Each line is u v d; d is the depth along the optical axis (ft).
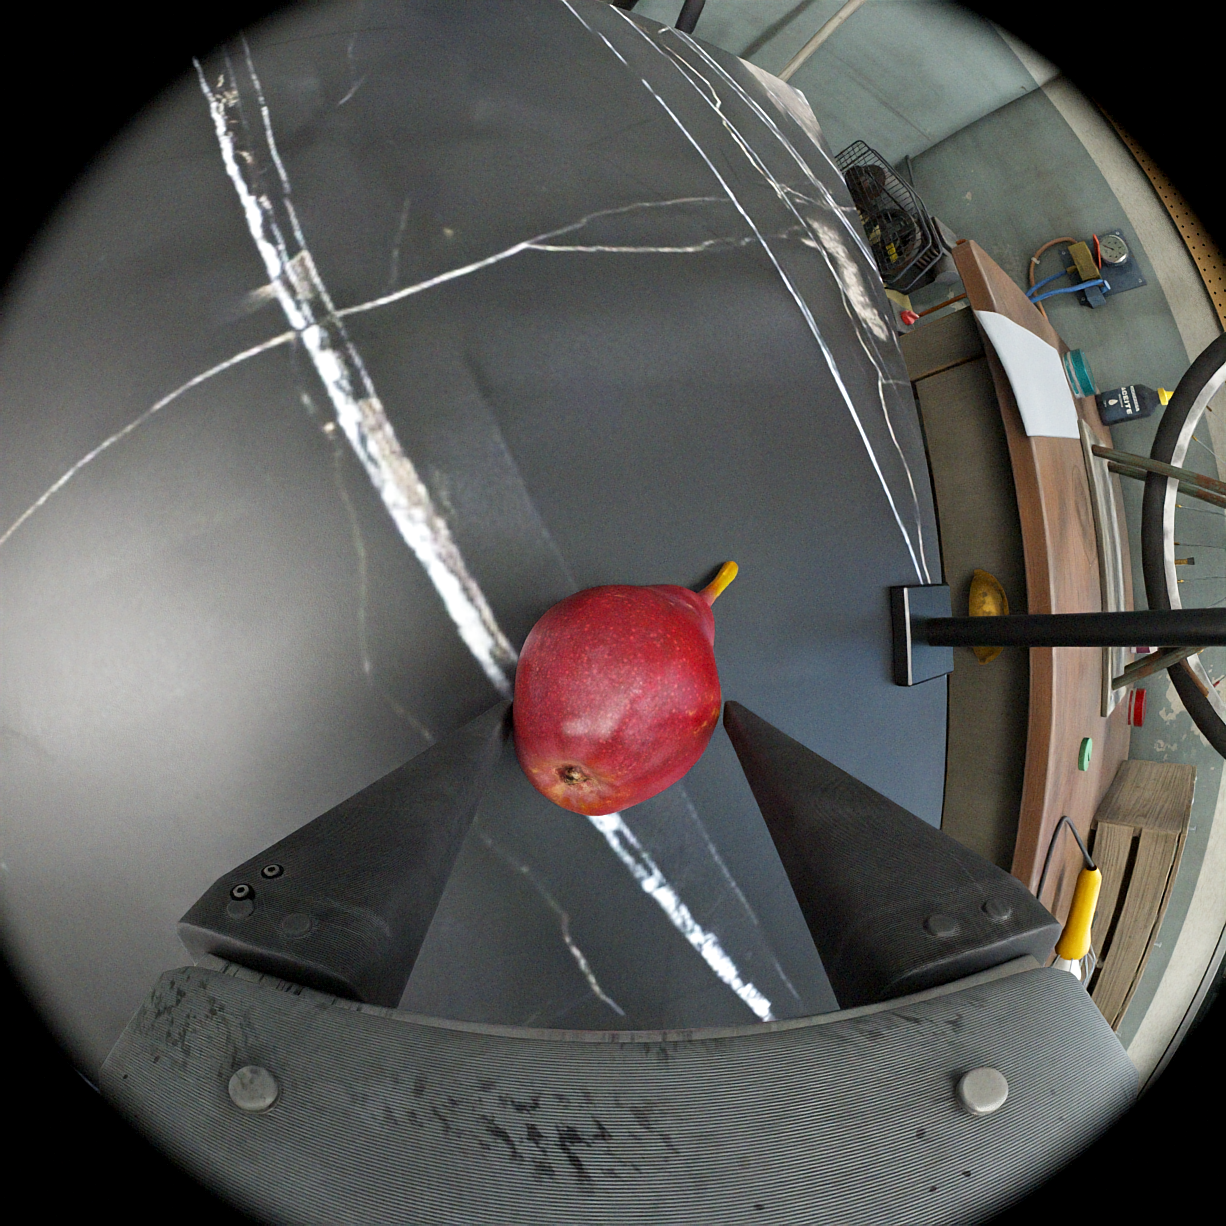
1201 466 1.559
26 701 0.313
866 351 0.935
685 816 0.694
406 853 0.245
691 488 0.710
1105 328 1.929
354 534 0.514
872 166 2.550
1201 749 1.635
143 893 0.369
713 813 0.716
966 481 1.535
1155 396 1.578
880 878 0.215
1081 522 1.417
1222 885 1.299
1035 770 1.227
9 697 0.299
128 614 0.390
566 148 0.631
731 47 1.938
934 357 1.548
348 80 0.450
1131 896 1.323
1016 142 1.891
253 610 0.461
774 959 0.779
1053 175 1.780
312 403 0.488
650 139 0.709
